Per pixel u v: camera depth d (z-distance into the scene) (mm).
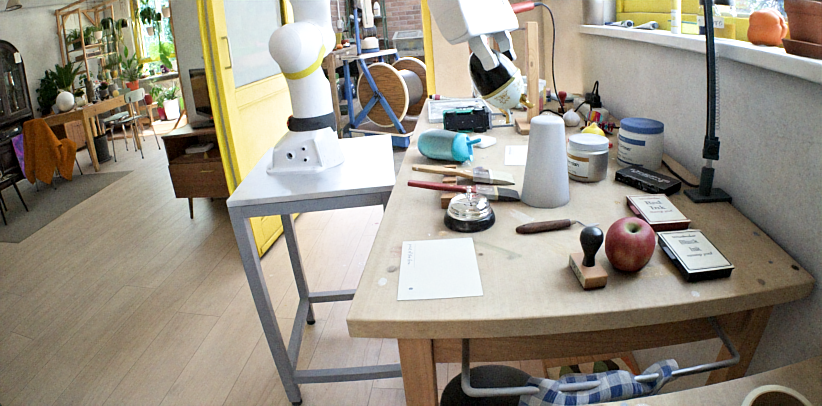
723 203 664
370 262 606
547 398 437
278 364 1164
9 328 1492
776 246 509
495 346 547
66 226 2706
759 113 571
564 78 2003
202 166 2490
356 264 2050
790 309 482
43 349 1391
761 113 565
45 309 1679
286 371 1176
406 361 557
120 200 3161
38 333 1491
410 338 491
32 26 4666
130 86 5973
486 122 1191
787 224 506
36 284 1903
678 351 868
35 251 2310
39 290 1845
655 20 1215
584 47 1613
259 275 1056
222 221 2625
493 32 572
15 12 4264
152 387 1275
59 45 5322
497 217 707
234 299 1812
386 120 3772
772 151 542
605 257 559
